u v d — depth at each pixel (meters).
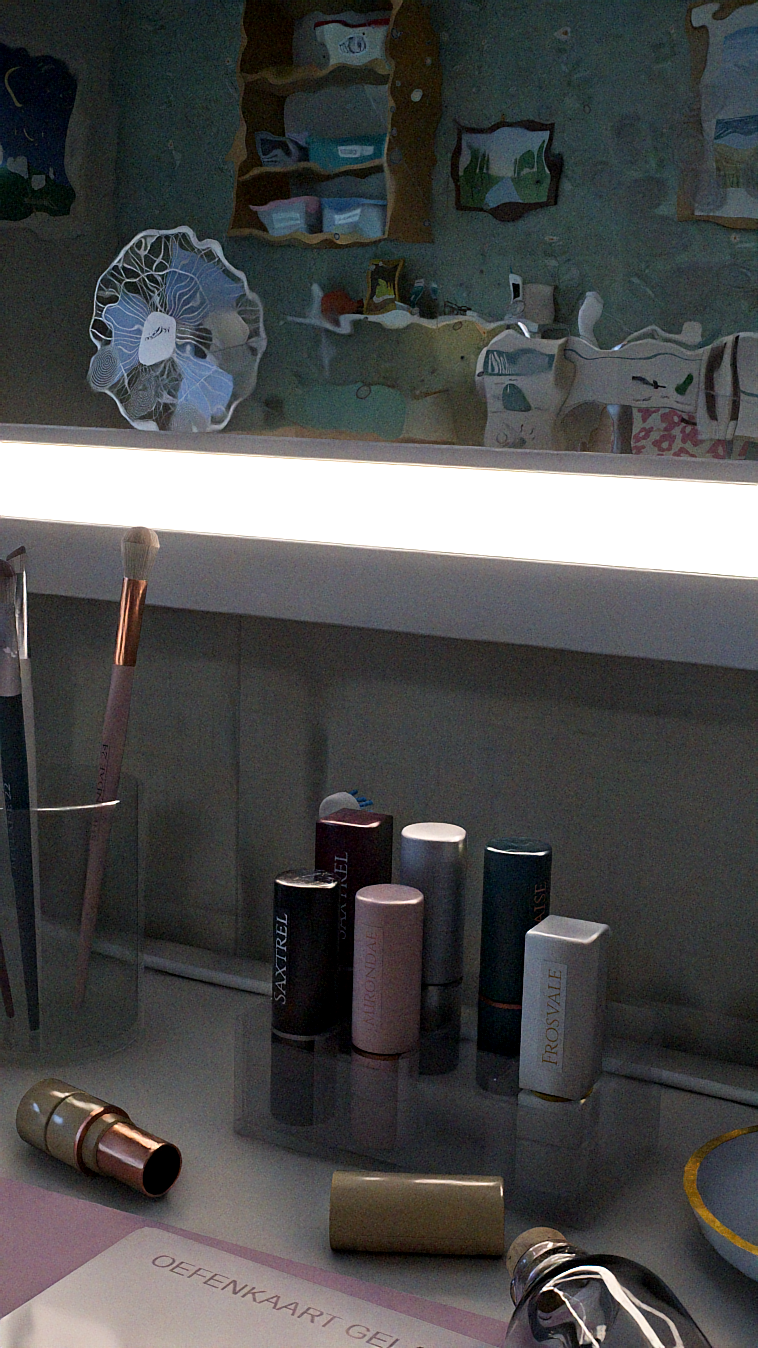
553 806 0.589
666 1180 0.473
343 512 0.569
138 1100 0.515
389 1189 0.427
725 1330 0.400
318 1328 0.390
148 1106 0.511
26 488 0.630
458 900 0.494
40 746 0.692
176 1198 0.455
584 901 0.588
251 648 0.637
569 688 0.580
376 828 0.503
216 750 0.651
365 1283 0.412
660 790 0.569
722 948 0.567
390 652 0.610
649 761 0.570
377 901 0.468
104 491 0.613
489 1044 0.487
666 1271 0.425
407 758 0.613
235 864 0.655
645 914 0.578
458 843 0.490
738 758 0.555
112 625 0.666
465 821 0.606
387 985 0.470
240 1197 0.457
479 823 0.603
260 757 0.642
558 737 0.584
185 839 0.664
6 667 0.508
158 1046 0.556
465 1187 0.427
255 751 0.643
